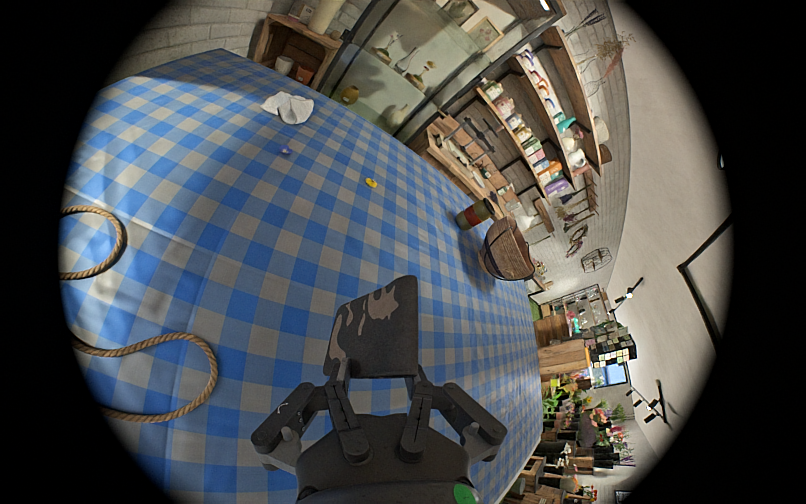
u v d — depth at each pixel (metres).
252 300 0.209
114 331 0.070
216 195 0.215
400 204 0.512
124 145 0.105
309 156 0.372
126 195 0.109
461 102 0.998
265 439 0.052
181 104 0.185
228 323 0.175
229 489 0.074
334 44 0.581
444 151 0.900
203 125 0.217
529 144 1.005
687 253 0.534
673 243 0.686
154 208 0.140
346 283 0.318
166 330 0.117
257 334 0.195
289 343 0.218
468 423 0.081
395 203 0.499
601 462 1.087
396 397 0.276
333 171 0.402
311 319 0.254
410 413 0.082
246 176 0.260
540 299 4.325
